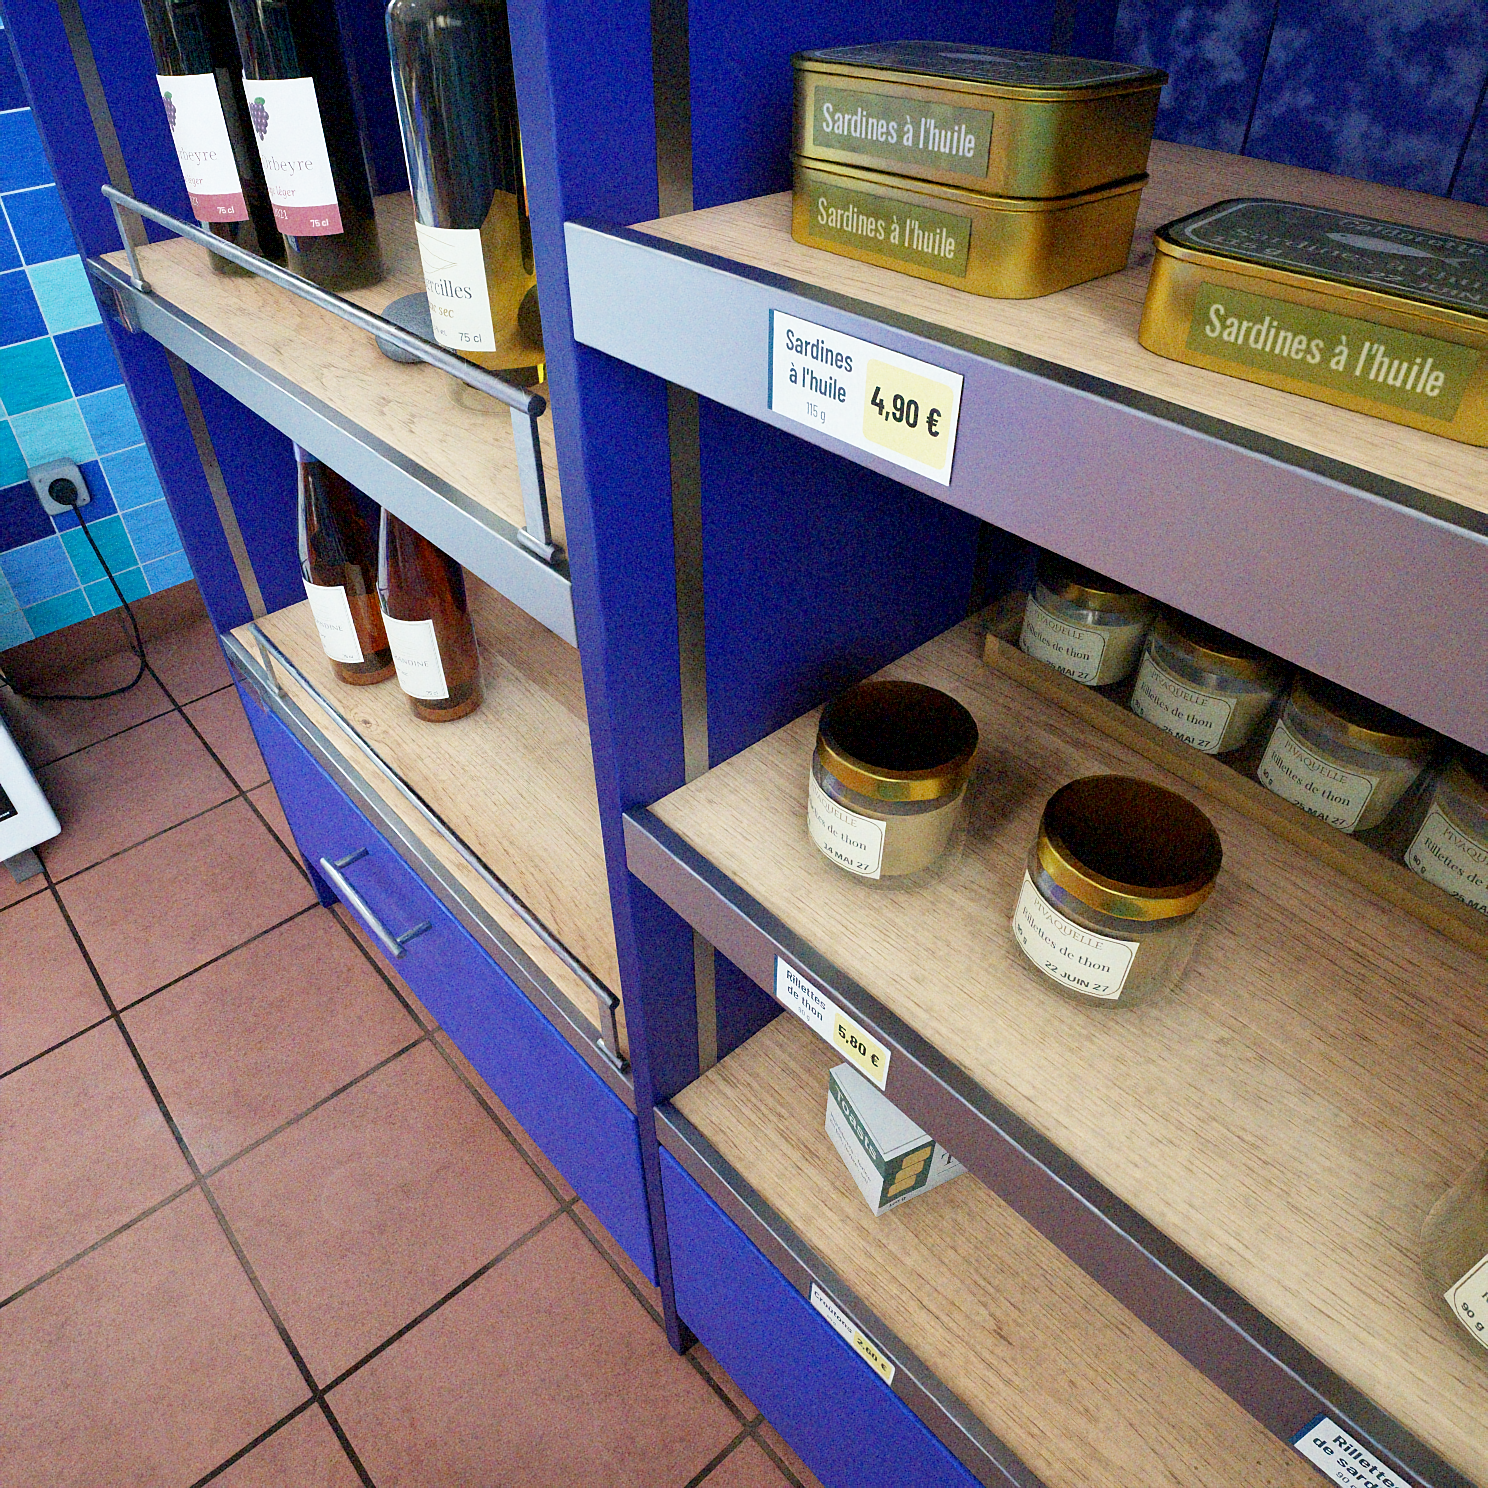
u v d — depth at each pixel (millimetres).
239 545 1134
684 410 432
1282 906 491
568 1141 947
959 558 638
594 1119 840
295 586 1204
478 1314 1053
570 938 835
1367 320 231
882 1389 620
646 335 346
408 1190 1155
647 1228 874
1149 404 230
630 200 367
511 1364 1016
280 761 1207
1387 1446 311
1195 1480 542
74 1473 928
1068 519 254
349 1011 1339
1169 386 254
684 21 345
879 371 277
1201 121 488
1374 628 208
